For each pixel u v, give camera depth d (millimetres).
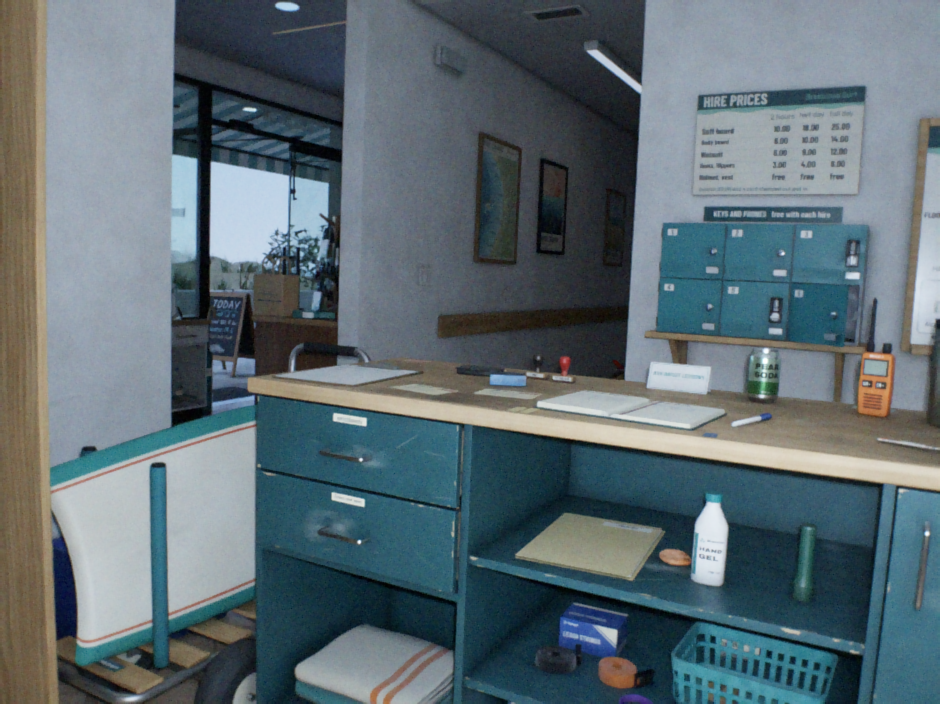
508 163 4810
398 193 3811
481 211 4556
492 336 4844
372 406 1574
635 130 6786
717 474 1804
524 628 1788
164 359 2658
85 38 2284
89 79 2311
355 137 3550
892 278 2811
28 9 1552
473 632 1572
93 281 2390
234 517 2117
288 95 6975
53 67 2205
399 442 1552
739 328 2847
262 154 9245
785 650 1539
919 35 2705
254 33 5584
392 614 2290
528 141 5059
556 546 1580
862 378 1550
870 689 1181
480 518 1555
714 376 3150
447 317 4300
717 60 3049
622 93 5460
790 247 2741
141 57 2464
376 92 3581
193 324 5619
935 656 1118
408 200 3894
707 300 2895
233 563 2085
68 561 2223
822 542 1677
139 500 1876
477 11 3875
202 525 2021
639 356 3295
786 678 1537
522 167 5014
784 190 2956
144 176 2519
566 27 4066
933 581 1113
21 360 1645
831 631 1236
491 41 4372
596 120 6123
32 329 1617
